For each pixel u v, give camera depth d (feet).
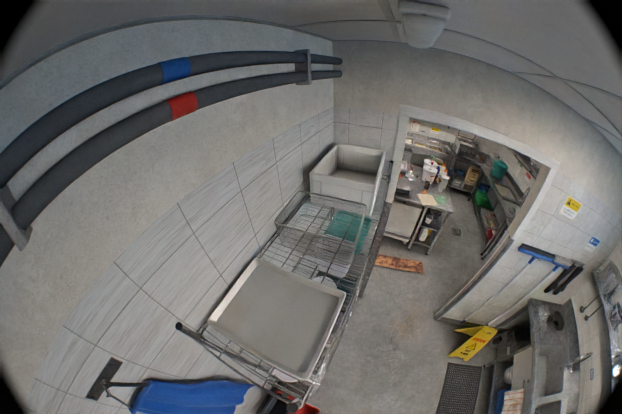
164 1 0.406
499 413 2.007
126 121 0.656
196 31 0.861
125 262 0.928
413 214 8.066
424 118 2.859
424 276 7.922
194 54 0.955
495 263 3.679
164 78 0.745
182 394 1.318
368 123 3.433
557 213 2.063
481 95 2.081
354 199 2.833
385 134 3.415
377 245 5.293
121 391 0.698
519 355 2.709
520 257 3.157
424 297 7.142
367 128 3.506
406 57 2.350
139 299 1.041
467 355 4.557
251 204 2.145
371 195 2.649
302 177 3.141
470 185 12.207
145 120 0.745
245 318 1.803
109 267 0.809
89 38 0.269
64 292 0.470
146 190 1.014
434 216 8.093
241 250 2.170
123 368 0.799
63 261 0.488
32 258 0.274
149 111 0.755
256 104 1.741
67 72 0.264
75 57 0.261
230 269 2.053
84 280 0.624
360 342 6.100
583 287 1.768
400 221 8.633
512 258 3.316
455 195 12.485
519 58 0.796
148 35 0.591
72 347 0.421
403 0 0.681
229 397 2.241
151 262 1.136
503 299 4.106
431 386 4.326
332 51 2.793
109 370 0.657
